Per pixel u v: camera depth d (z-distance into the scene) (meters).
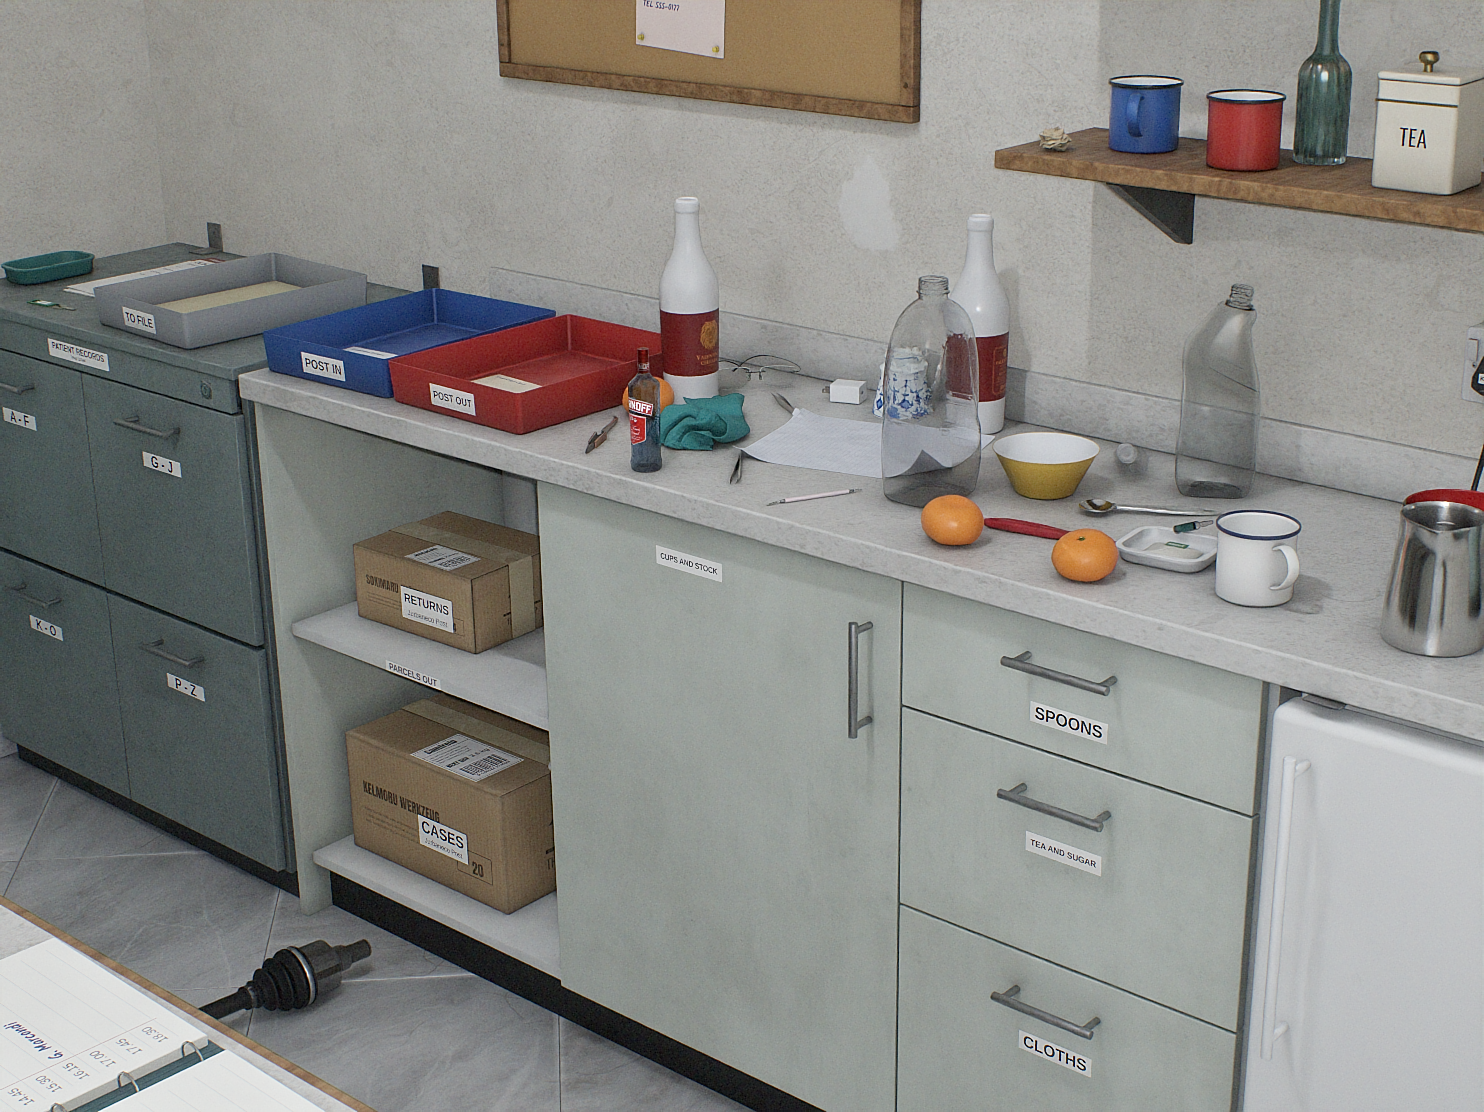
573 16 3.314
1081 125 2.797
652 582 2.813
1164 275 2.776
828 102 3.028
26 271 3.822
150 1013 1.539
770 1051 2.903
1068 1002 2.537
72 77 3.968
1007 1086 2.636
